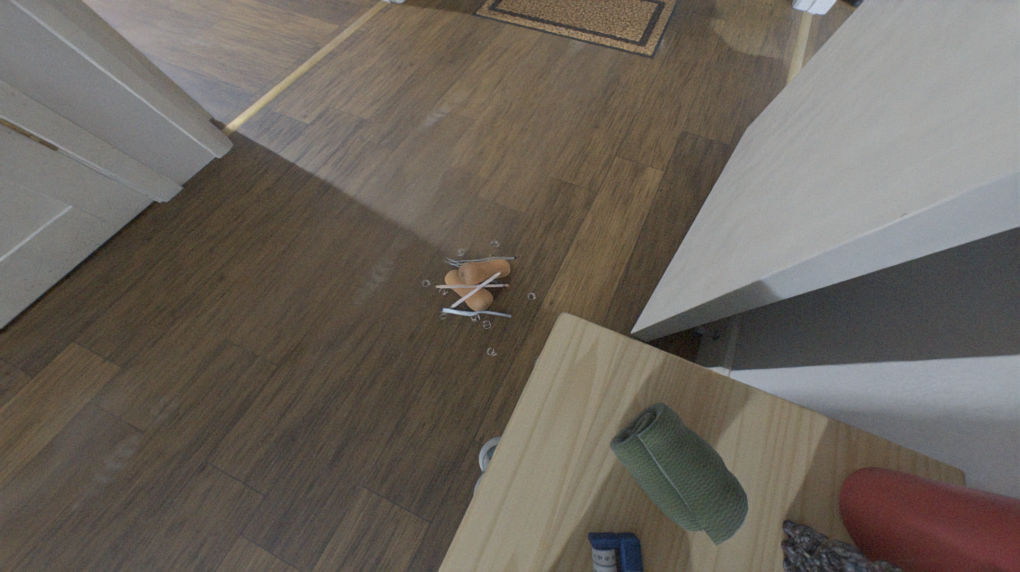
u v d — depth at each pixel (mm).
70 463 610
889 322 362
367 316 734
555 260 798
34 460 611
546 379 252
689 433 205
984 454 248
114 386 666
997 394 256
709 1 1278
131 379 672
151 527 571
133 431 633
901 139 266
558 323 271
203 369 682
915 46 342
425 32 1174
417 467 613
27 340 703
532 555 207
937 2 358
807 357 446
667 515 198
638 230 837
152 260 785
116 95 701
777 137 610
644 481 201
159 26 1170
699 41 1171
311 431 637
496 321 732
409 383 675
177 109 790
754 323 593
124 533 567
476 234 826
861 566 170
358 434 635
